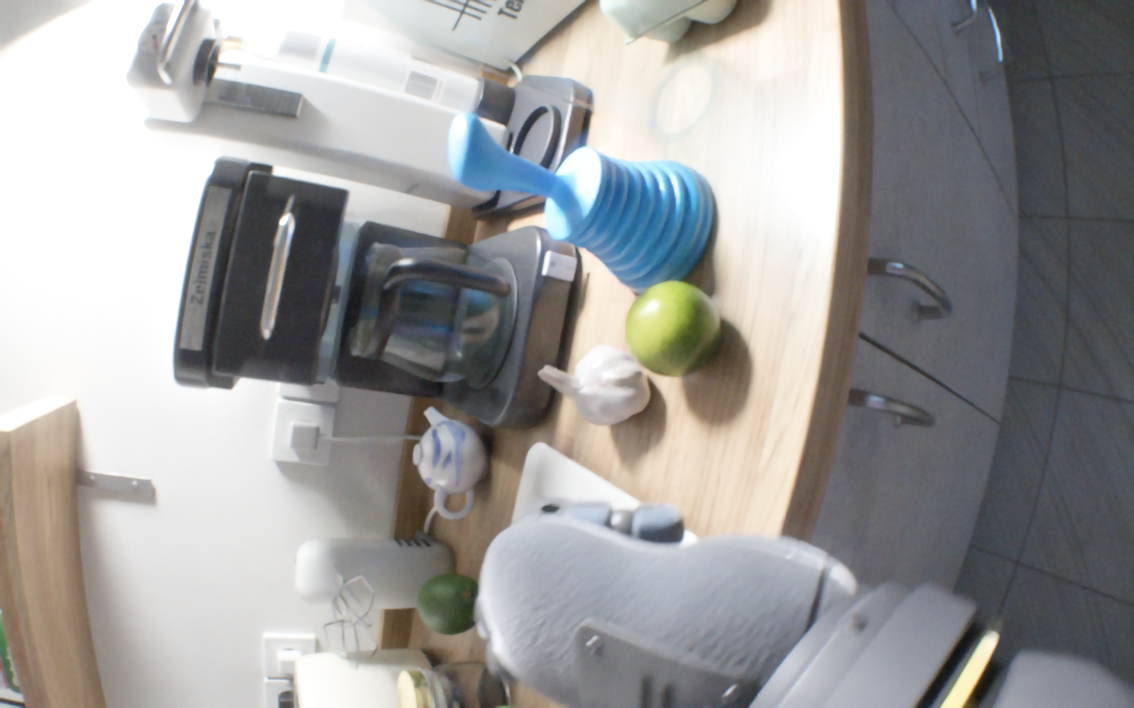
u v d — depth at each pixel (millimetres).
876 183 292
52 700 386
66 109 427
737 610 81
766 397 250
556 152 447
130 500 570
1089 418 503
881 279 310
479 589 490
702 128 305
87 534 546
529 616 111
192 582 624
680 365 266
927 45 328
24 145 411
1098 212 460
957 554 574
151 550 591
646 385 322
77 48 408
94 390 527
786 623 76
